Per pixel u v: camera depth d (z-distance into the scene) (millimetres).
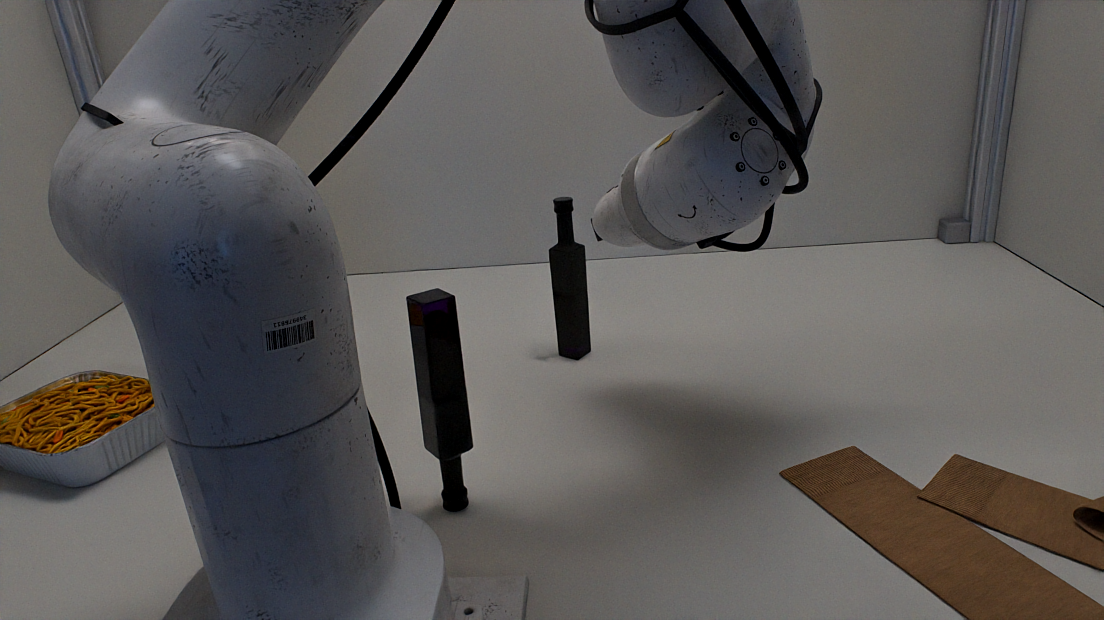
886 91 931
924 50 911
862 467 537
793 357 710
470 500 543
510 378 717
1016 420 580
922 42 908
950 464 532
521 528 509
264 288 262
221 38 362
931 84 925
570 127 964
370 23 928
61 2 907
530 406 663
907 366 675
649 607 433
